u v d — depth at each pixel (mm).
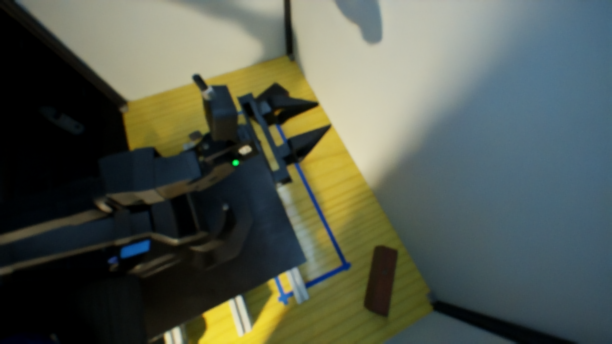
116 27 550
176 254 519
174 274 518
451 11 257
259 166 630
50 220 243
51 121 1200
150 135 691
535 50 203
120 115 1532
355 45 453
